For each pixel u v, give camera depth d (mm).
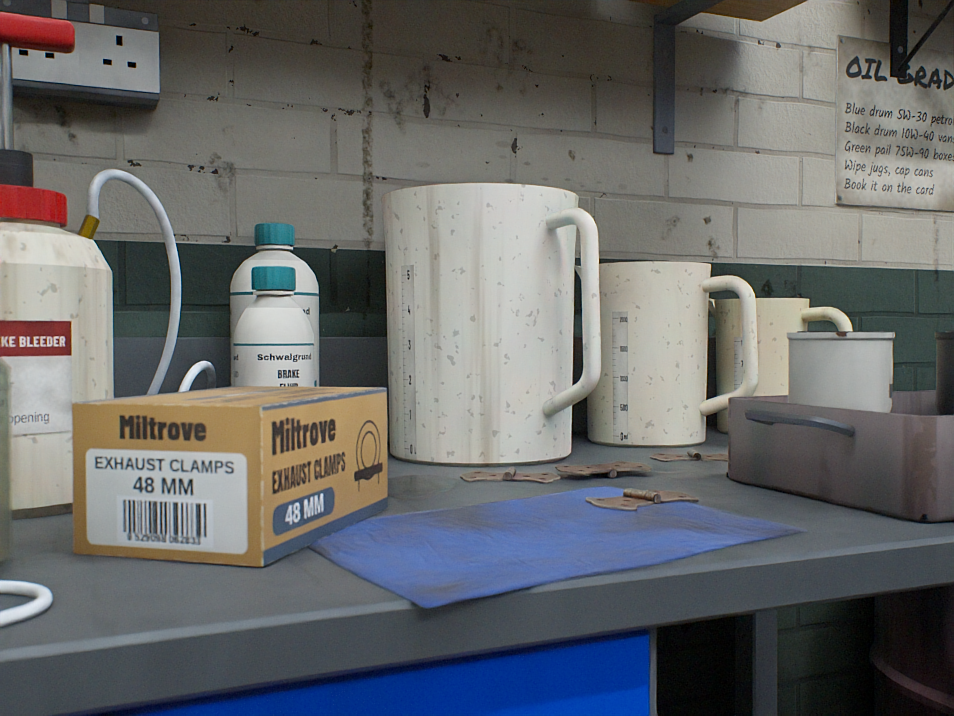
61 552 528
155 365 958
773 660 1225
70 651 372
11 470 614
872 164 1367
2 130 667
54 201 661
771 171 1298
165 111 979
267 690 416
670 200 1233
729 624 1285
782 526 591
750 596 506
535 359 868
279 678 405
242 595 439
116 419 513
